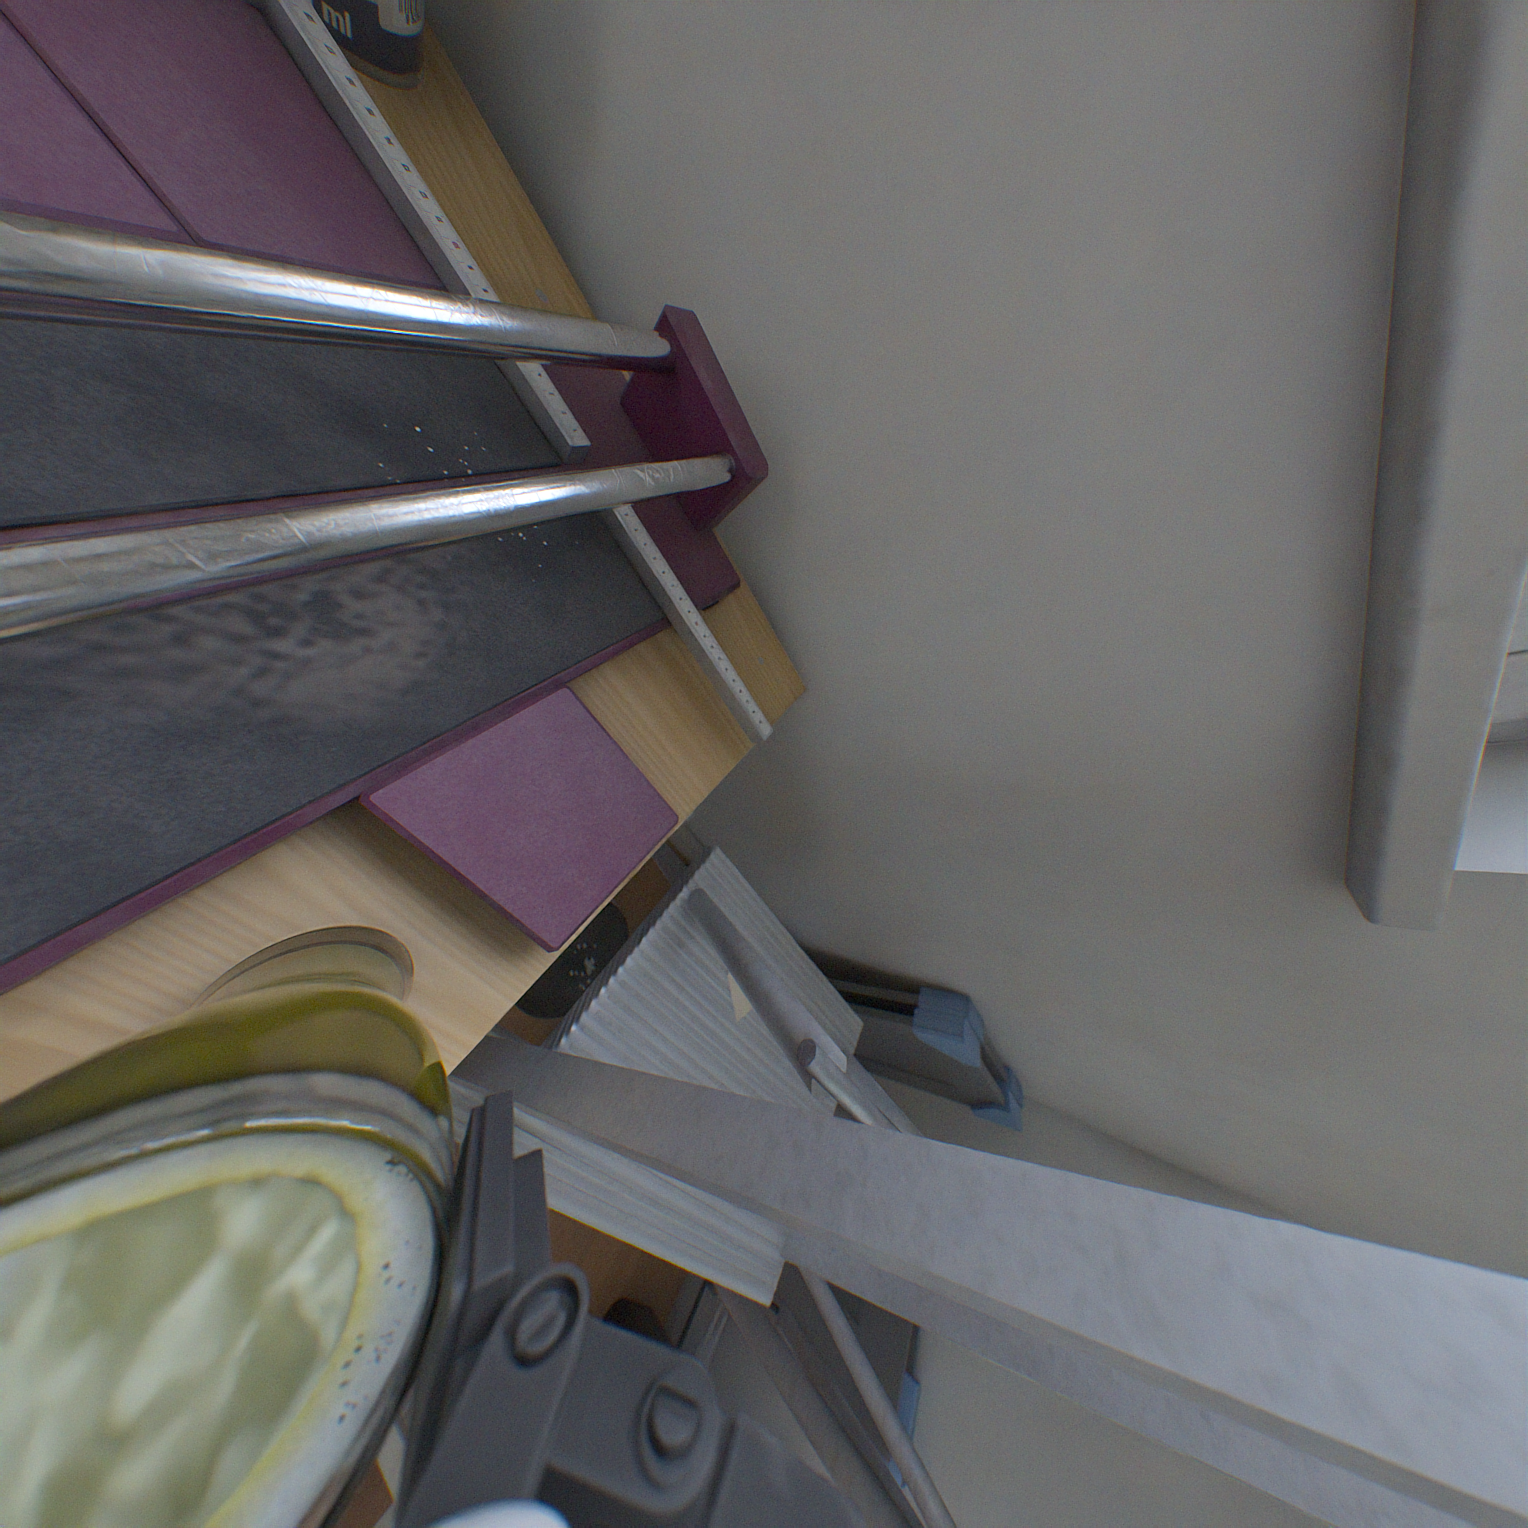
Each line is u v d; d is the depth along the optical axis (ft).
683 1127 0.481
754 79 0.665
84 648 0.369
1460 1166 1.297
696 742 0.993
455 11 0.812
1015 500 0.830
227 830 0.412
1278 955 1.167
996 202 0.616
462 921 0.614
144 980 0.418
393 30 0.659
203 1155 0.169
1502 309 0.428
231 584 0.326
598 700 0.823
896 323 0.758
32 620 0.262
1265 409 0.605
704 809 2.799
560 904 0.630
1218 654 0.813
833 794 1.850
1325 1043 1.274
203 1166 0.169
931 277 0.699
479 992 0.616
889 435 0.874
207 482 0.435
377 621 0.520
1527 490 0.483
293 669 0.461
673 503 0.939
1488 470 0.488
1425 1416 0.189
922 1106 3.260
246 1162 0.177
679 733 0.959
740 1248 1.111
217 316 0.341
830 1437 1.324
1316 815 0.899
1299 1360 0.212
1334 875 0.956
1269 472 0.640
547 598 0.683
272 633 0.453
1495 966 0.900
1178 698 0.898
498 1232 0.190
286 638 0.461
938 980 2.529
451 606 0.581
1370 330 0.526
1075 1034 2.057
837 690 1.428
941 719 1.271
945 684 1.185
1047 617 0.934
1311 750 0.831
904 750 1.440
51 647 0.358
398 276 0.592
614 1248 2.777
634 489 0.619
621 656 0.876
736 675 0.931
